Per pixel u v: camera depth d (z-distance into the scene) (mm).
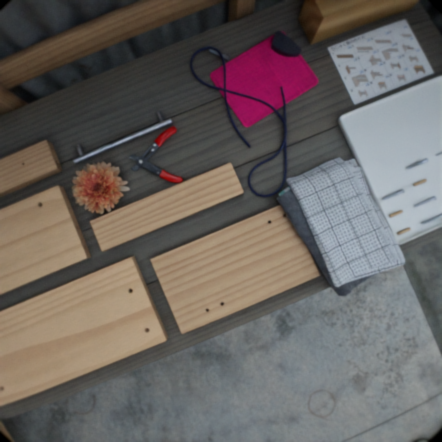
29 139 522
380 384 1276
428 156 517
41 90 606
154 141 515
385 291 1298
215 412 1269
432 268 1304
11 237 494
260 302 506
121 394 1272
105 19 482
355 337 1287
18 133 522
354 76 528
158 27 575
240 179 518
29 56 484
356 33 533
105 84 527
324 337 1287
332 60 530
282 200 475
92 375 499
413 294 1298
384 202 512
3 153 520
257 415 1268
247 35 533
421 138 519
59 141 521
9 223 495
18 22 436
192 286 490
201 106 525
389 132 519
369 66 529
